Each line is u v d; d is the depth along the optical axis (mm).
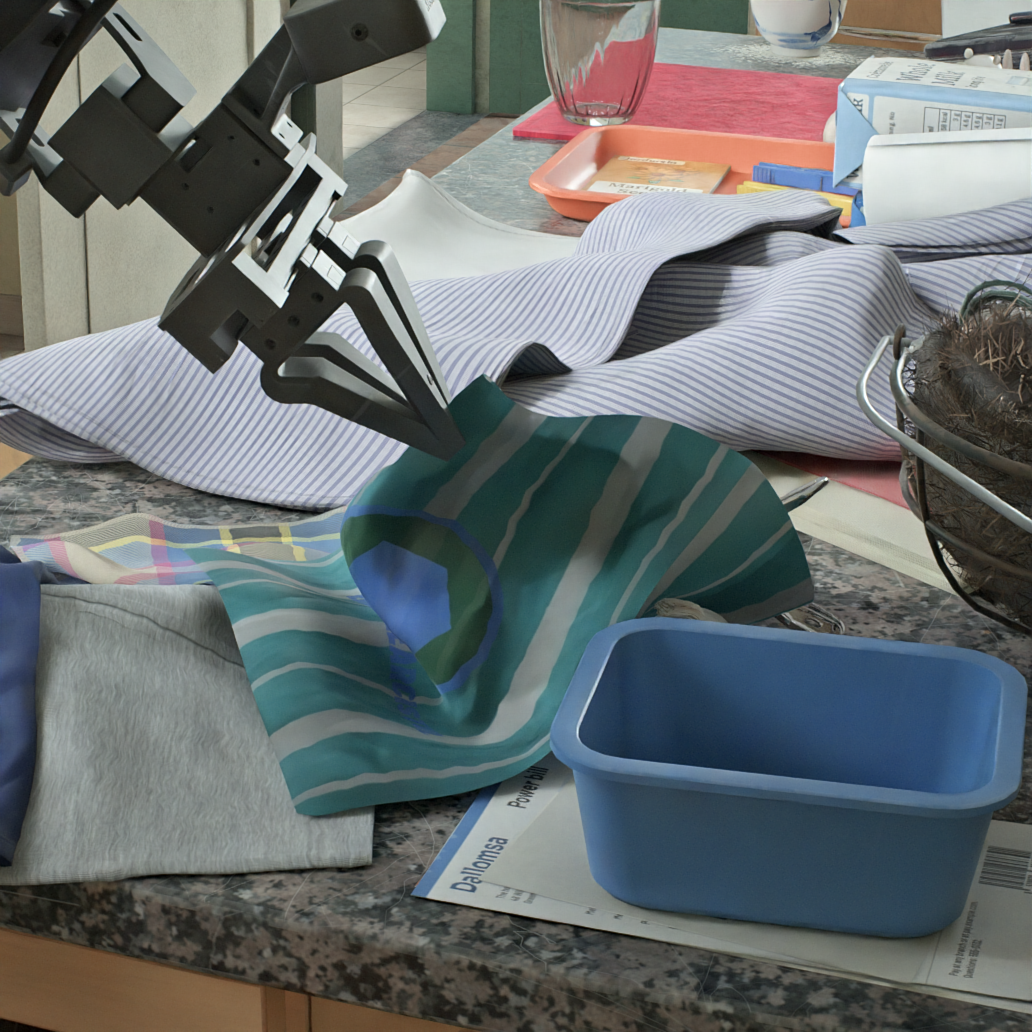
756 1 2007
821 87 1900
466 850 823
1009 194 1279
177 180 839
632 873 777
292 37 811
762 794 743
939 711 834
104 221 3321
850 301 1094
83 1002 830
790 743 848
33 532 1073
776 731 848
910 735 838
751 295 1149
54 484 1125
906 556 1043
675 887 776
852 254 1115
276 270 810
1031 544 904
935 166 1294
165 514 1094
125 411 1106
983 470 899
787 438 1089
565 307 1162
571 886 801
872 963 759
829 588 1031
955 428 909
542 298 1169
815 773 849
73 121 812
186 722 872
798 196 1263
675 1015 750
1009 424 893
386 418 867
